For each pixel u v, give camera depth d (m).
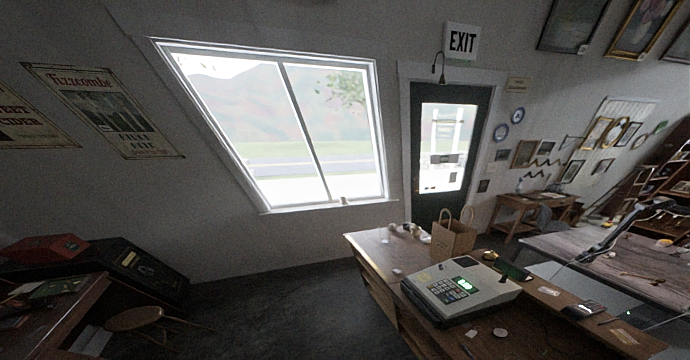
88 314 1.669
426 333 0.995
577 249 1.751
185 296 2.280
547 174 3.085
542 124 2.410
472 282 0.893
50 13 1.014
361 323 1.997
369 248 1.480
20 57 1.072
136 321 1.435
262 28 1.244
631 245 1.818
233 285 2.440
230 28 1.207
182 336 1.858
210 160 1.646
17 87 1.133
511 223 3.515
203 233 2.058
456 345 0.841
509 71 1.878
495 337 0.867
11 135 1.243
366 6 1.324
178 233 1.980
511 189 3.070
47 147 1.323
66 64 1.130
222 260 2.357
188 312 2.091
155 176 1.608
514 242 3.390
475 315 0.895
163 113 1.379
